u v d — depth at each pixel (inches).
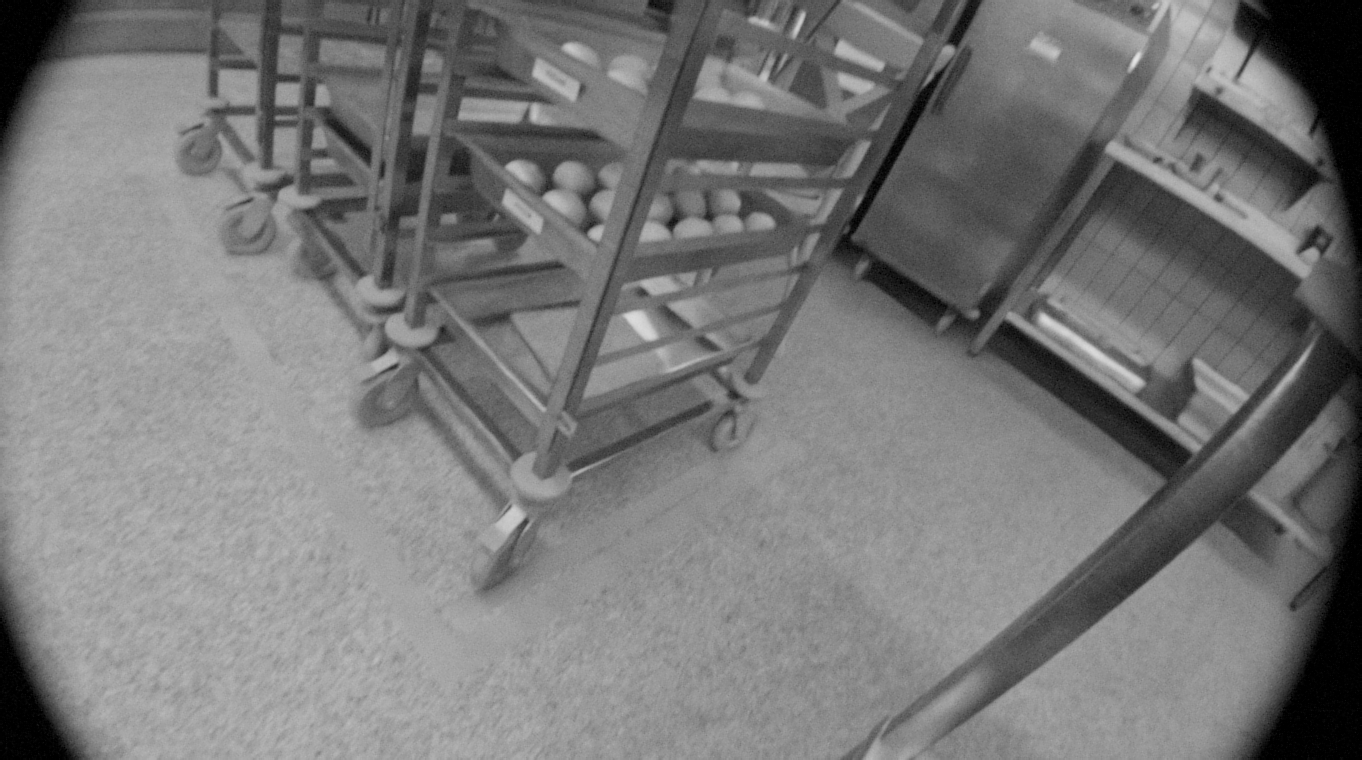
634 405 53.76
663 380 37.72
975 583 50.95
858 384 71.95
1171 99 86.04
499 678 31.46
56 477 29.69
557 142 36.32
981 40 76.23
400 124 34.03
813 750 34.18
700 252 32.74
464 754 27.88
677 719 33.06
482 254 64.94
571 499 42.88
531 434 46.50
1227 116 75.30
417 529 36.69
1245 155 80.97
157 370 38.14
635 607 37.86
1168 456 92.30
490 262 64.23
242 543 31.73
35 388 33.03
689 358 45.61
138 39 75.84
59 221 45.02
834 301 90.02
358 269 42.89
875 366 77.49
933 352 88.30
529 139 34.72
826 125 32.08
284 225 56.35
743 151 29.83
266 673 27.22
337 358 45.41
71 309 38.86
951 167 83.02
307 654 28.70
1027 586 53.06
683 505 46.24
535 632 34.25
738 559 43.97
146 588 27.73
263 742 24.89
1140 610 56.17
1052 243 80.99
